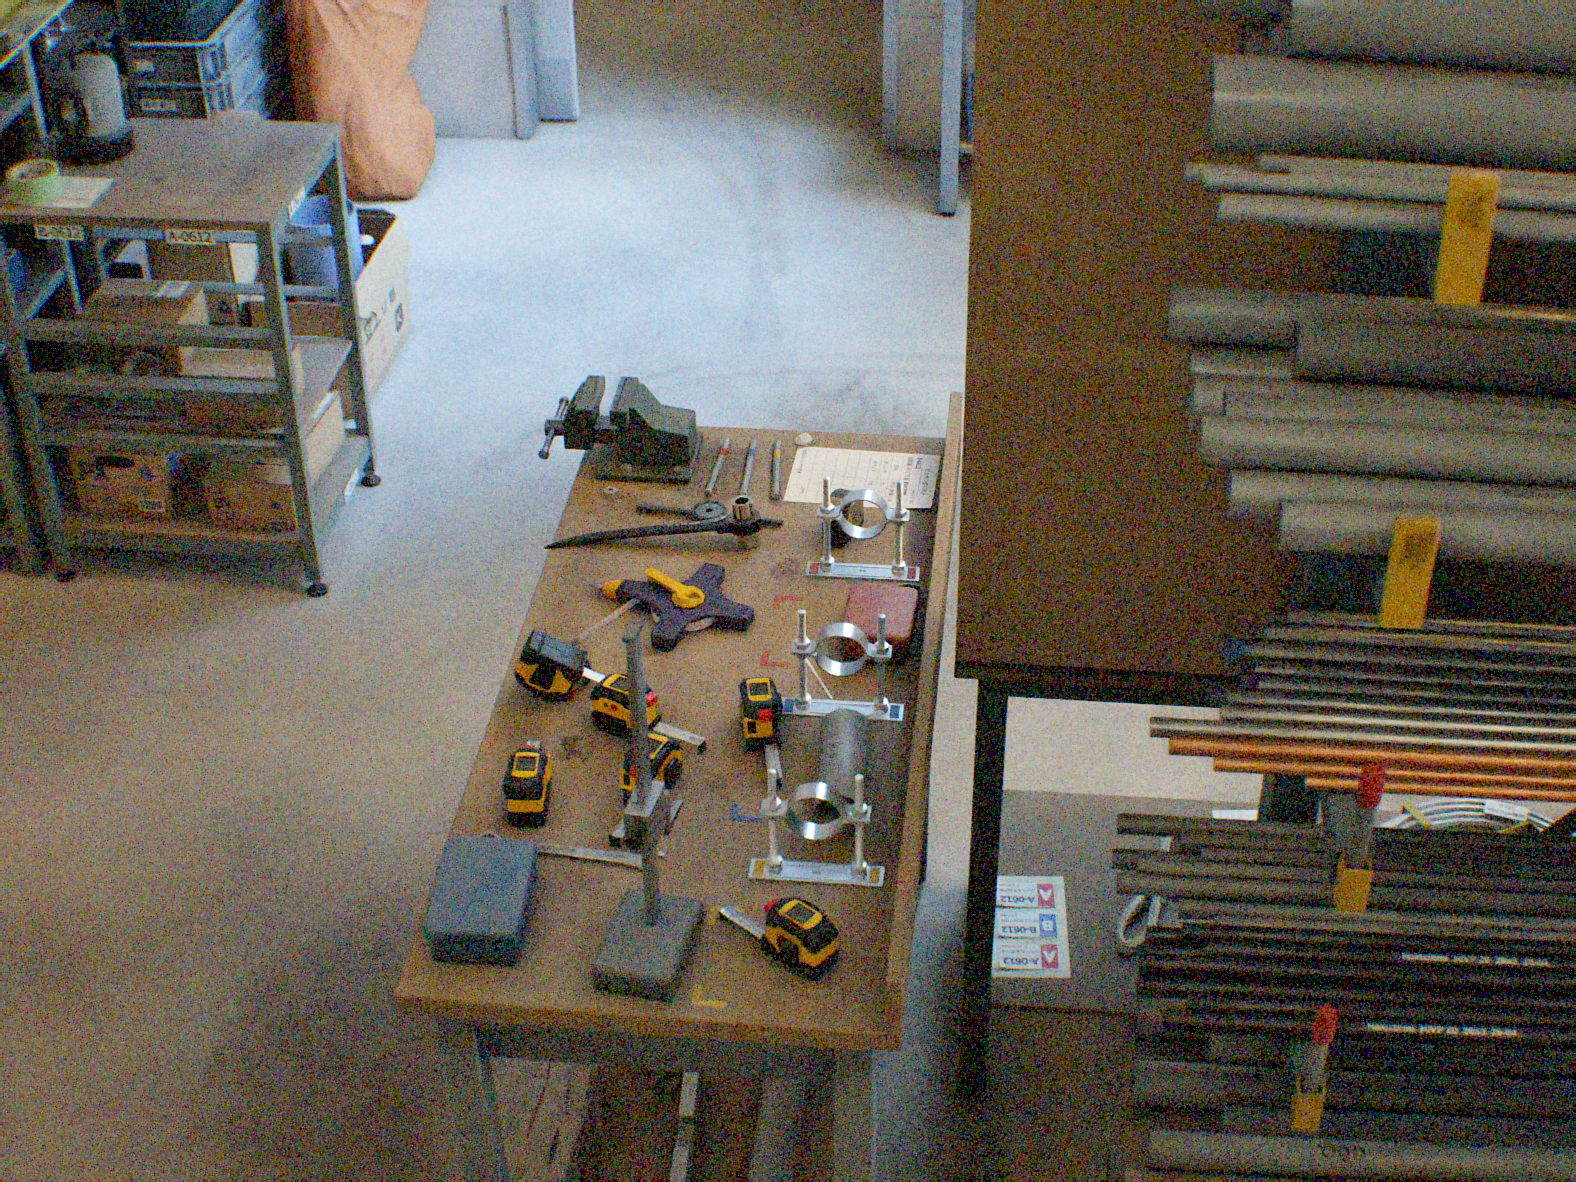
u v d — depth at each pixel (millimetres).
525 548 4542
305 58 5708
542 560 4506
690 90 6488
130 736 4049
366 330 4949
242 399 4151
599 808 2603
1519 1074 2753
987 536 2666
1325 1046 2331
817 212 5806
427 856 3782
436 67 6117
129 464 4552
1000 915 3353
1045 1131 3275
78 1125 3279
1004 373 2530
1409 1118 2694
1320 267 2407
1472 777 2262
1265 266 2414
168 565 4503
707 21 6950
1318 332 2144
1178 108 2315
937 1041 3428
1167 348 2488
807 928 2341
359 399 4612
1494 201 1752
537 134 6240
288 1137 3268
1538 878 2576
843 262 5570
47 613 4368
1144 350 2493
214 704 4127
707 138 6202
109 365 4360
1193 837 2645
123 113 4136
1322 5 1859
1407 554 1963
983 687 2859
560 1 6082
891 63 5969
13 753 4008
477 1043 2438
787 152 6119
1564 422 2050
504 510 4658
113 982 3530
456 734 4052
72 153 4114
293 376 4124
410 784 3937
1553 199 1803
